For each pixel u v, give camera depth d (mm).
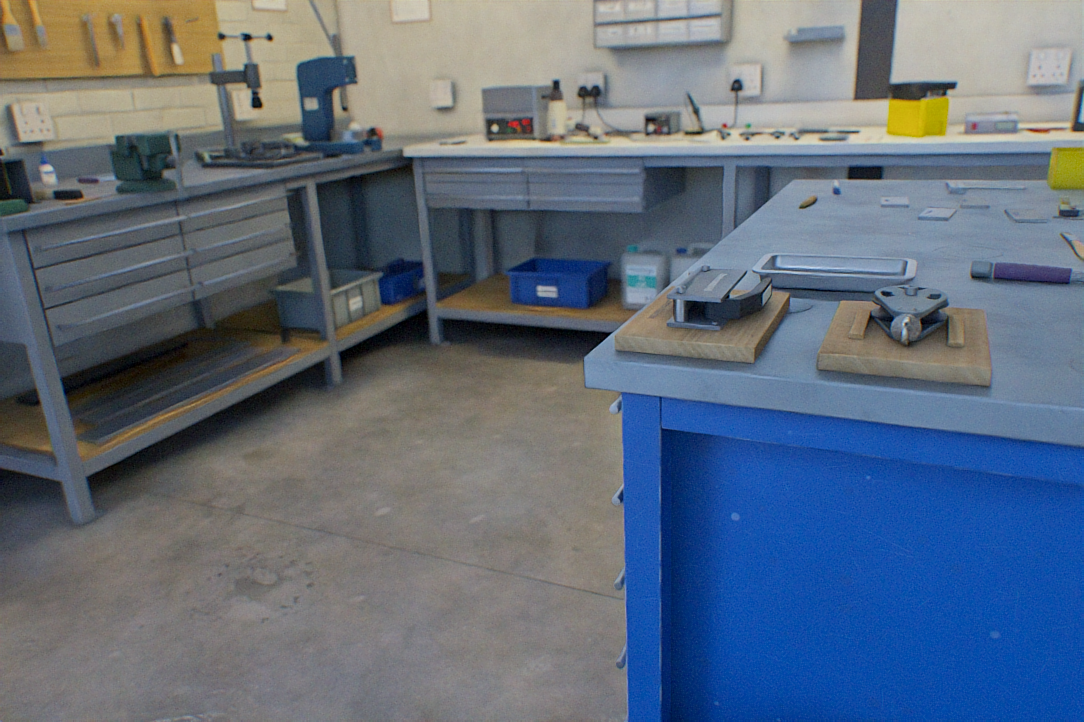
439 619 1931
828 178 3546
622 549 2171
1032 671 884
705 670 1061
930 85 2834
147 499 2569
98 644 1910
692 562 1018
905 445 795
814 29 3386
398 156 3669
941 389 756
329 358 3388
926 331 840
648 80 3732
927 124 2907
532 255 4259
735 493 963
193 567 2193
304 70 3396
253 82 3047
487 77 4052
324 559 2197
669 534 978
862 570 928
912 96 2919
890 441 799
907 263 1110
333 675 1769
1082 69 3065
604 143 3258
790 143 2927
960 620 899
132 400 2789
